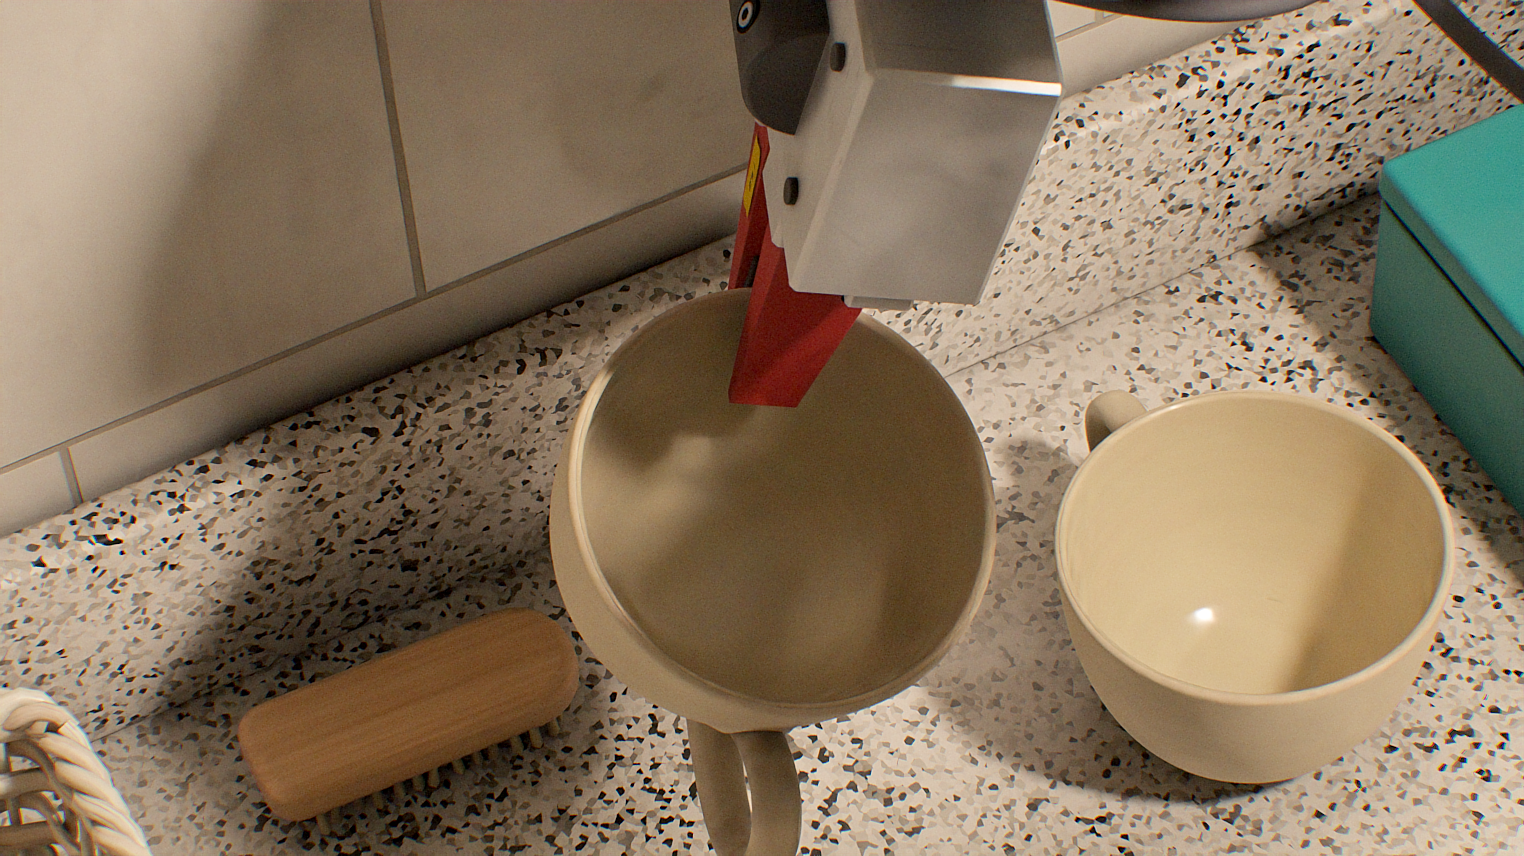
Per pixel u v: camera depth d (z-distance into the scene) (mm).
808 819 1069
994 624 1105
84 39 933
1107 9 808
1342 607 1085
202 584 1066
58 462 1033
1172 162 1136
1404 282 1126
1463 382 1116
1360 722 1024
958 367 1157
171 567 1055
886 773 1077
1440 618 1026
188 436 1050
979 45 822
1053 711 1087
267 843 1071
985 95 818
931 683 1094
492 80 1009
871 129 823
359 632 1113
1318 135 1160
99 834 991
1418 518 1051
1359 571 1080
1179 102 1118
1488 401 1106
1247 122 1139
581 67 1021
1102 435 1104
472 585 1121
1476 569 1109
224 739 1093
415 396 1060
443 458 1076
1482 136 1115
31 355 1000
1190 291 1176
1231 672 1085
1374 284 1145
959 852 1060
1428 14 790
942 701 1090
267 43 963
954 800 1071
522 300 1075
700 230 1089
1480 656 1091
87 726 1086
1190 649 1091
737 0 861
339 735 1059
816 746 1083
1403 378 1152
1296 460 1076
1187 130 1128
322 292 1035
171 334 1019
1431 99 1174
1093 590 1069
